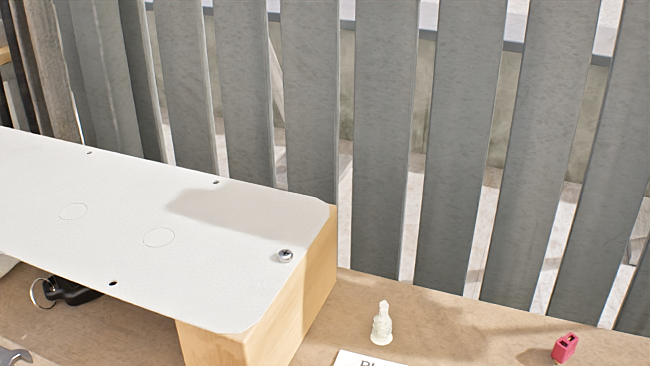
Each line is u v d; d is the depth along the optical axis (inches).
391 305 15.89
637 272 32.48
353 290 16.44
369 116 34.46
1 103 26.79
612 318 54.65
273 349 12.79
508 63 72.78
